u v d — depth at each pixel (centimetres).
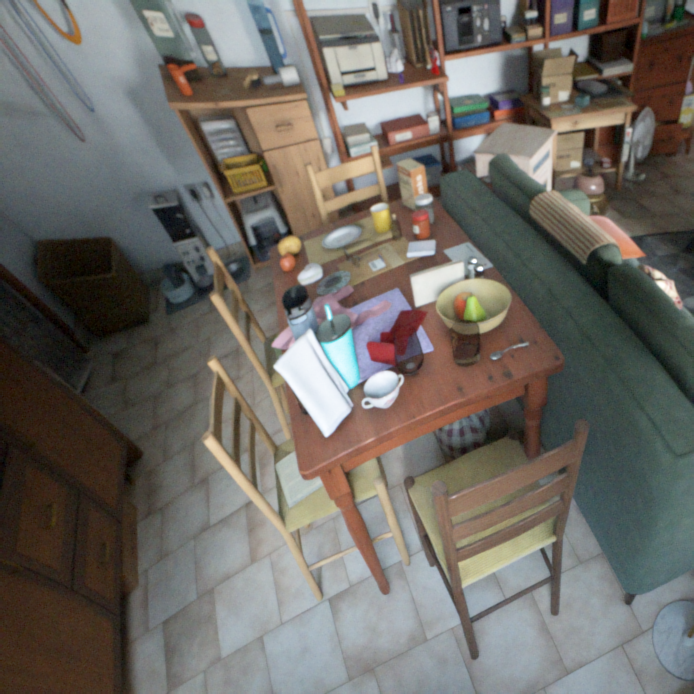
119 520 178.6
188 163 251.6
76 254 258.0
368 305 136.5
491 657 173.5
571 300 129.2
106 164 242.5
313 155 245.1
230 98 218.6
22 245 244.2
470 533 110.4
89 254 259.8
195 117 240.5
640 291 121.7
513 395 134.6
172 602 181.6
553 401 162.2
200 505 201.0
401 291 139.5
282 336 131.9
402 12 239.3
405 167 151.5
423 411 117.2
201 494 203.5
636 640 176.1
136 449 210.9
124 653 172.2
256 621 178.2
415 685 169.6
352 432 115.1
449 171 319.4
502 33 262.1
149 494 205.6
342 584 184.0
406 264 146.8
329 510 144.3
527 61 286.6
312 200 264.2
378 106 269.9
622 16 272.3
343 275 144.0
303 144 239.1
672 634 174.1
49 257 251.0
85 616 142.1
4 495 129.7
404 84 237.7
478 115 279.2
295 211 264.2
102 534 163.9
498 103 279.1
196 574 186.7
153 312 270.9
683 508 127.6
